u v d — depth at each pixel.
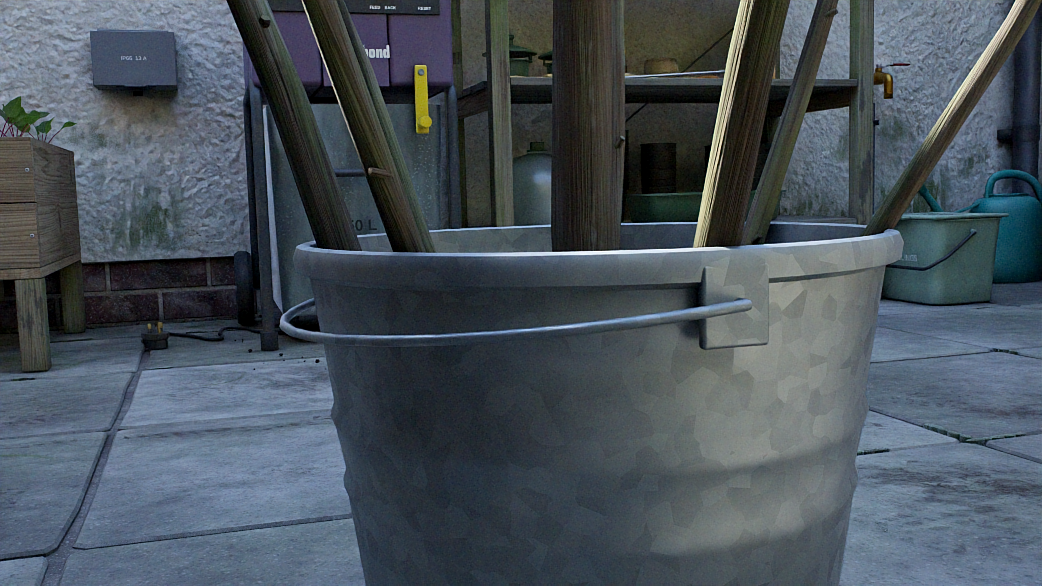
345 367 0.471
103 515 0.926
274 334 1.880
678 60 2.684
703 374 0.406
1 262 1.688
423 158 1.957
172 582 0.756
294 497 0.965
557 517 0.419
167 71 2.229
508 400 0.412
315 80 1.864
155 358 1.832
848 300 0.440
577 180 0.518
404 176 0.651
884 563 0.752
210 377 1.621
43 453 1.156
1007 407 1.257
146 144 2.315
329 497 0.962
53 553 0.842
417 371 0.429
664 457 0.410
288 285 2.118
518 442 0.416
